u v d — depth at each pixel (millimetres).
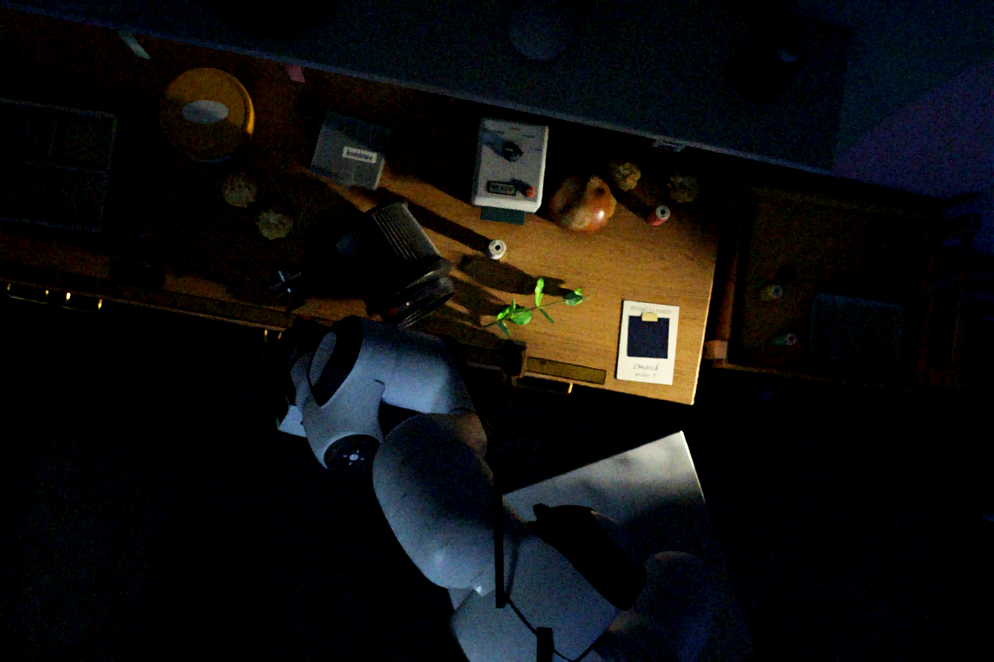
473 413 1021
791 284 1691
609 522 836
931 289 1667
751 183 1635
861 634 2430
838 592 2428
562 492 1448
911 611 2449
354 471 1093
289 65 1195
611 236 1481
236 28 989
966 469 1999
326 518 2290
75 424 2232
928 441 1992
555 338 1463
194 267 1406
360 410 1062
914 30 1039
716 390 2415
